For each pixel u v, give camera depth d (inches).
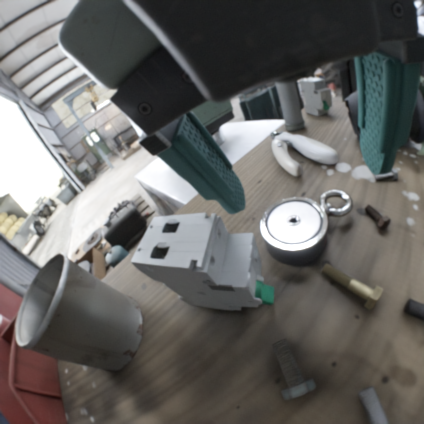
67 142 279.01
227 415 2.65
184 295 4.81
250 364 3.70
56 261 5.20
